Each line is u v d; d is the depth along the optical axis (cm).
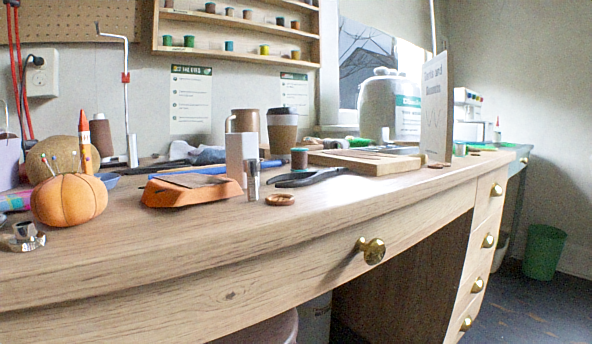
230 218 21.8
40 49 45.9
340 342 93.7
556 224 121.2
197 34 72.0
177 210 23.6
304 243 26.3
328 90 102.5
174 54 67.7
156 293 18.3
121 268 14.9
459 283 62.3
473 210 58.8
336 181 35.7
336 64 103.2
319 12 89.9
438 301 67.5
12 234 15.4
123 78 54.6
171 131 72.8
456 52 164.6
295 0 89.3
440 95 50.9
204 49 69.1
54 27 48.3
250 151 31.9
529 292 105.5
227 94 81.2
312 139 78.8
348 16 105.4
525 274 121.4
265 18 83.8
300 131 99.5
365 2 111.2
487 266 82.0
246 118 70.9
